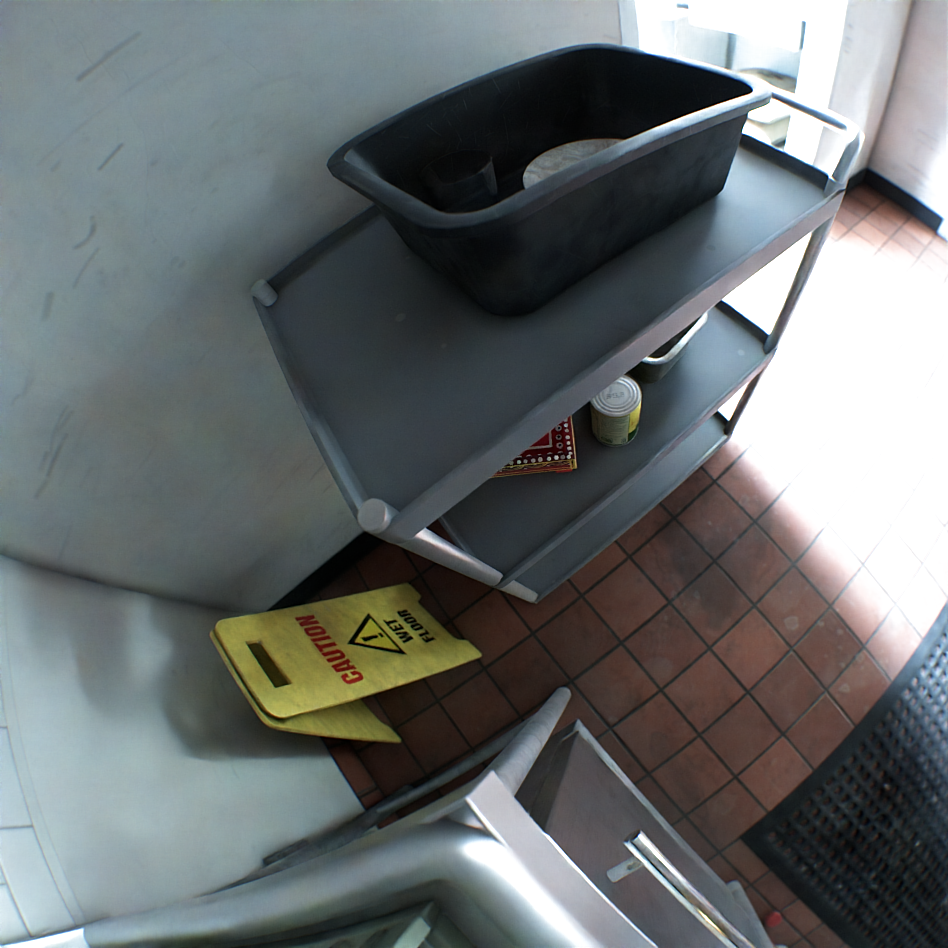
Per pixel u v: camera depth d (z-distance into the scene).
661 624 0.994
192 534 0.726
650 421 0.678
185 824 0.422
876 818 0.626
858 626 0.863
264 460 0.737
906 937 0.382
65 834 0.222
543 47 0.437
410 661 0.838
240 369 0.573
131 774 0.406
